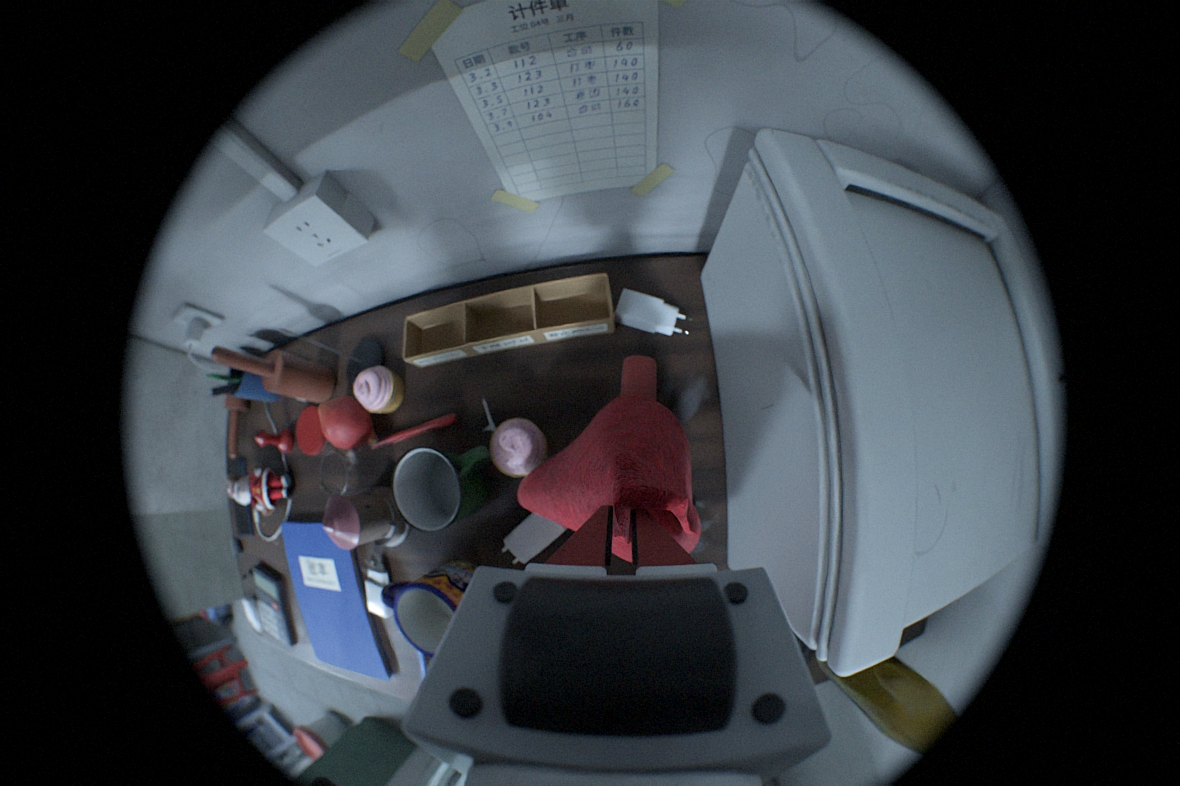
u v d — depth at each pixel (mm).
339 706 1043
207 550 777
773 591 63
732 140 211
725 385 334
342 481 390
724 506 349
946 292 147
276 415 419
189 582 615
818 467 163
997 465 127
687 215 329
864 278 132
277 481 375
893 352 126
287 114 103
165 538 553
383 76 113
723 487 352
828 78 120
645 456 164
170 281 170
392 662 352
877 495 119
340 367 413
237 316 318
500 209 296
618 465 146
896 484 118
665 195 295
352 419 341
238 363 238
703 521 349
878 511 118
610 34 116
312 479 396
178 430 311
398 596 270
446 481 374
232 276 236
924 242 153
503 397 384
